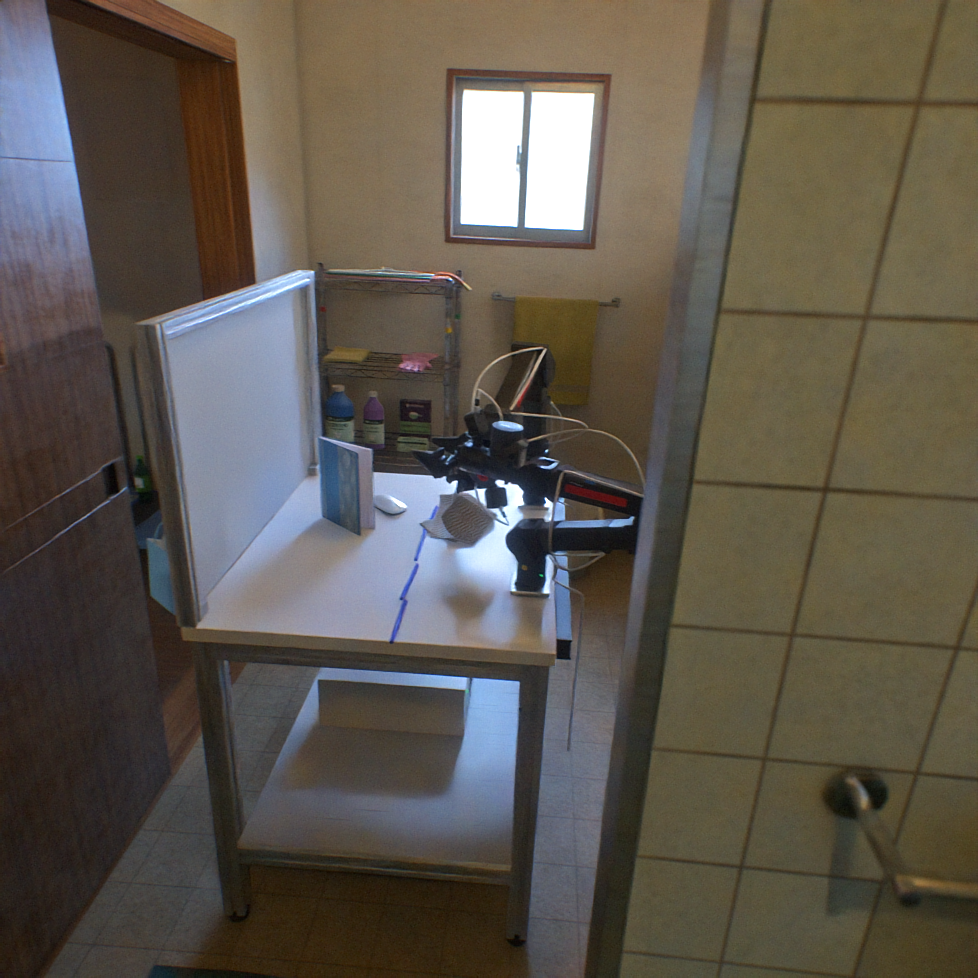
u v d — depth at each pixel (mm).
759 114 369
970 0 347
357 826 1653
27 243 1383
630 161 2910
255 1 2449
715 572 465
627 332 3156
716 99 370
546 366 1736
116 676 1775
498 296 3132
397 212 3041
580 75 2806
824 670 486
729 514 449
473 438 1493
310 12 2801
